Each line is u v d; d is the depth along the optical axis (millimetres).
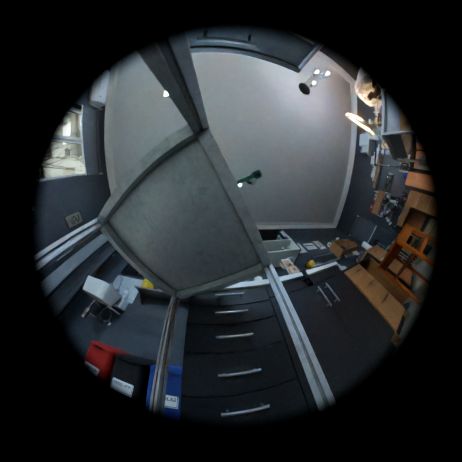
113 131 965
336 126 1436
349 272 669
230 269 459
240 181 751
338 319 333
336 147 1737
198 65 674
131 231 315
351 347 172
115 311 482
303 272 683
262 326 396
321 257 1567
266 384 150
